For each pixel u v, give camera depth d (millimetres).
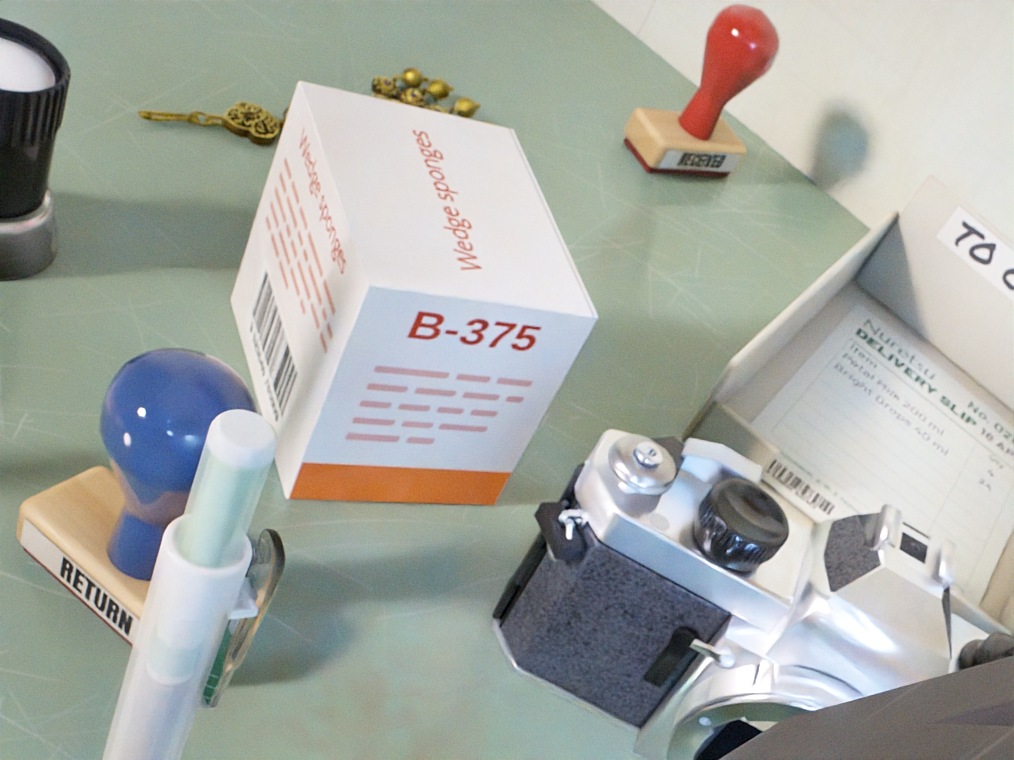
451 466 345
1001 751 62
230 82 412
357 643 316
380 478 337
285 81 428
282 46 438
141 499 252
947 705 74
